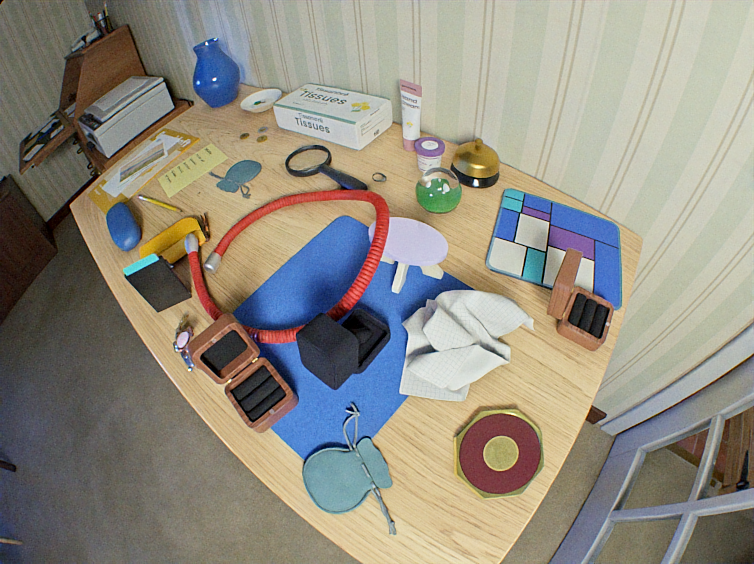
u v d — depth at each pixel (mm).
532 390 378
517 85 483
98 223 597
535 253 480
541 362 395
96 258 537
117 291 488
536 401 370
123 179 666
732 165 307
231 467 1009
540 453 331
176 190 617
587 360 391
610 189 503
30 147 1081
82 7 1116
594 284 446
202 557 822
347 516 314
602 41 336
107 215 550
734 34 186
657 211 460
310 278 474
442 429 362
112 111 918
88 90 1039
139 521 866
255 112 757
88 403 1114
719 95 261
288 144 664
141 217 586
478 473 326
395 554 289
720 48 216
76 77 1377
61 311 1392
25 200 1425
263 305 455
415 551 290
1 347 1268
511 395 377
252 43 756
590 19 322
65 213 1848
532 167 585
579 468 944
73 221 1819
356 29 571
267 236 526
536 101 483
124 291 487
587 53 366
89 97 1064
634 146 419
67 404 1104
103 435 1042
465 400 378
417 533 301
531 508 304
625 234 499
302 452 351
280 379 373
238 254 510
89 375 1188
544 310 433
